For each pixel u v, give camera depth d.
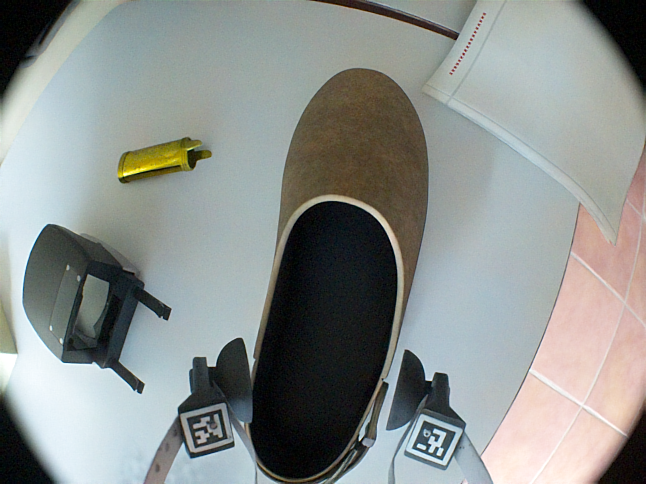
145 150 0.217
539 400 0.775
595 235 0.858
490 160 0.200
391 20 0.240
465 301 0.183
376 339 0.174
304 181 0.135
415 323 0.184
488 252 0.187
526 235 0.186
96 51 0.303
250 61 0.244
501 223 0.190
